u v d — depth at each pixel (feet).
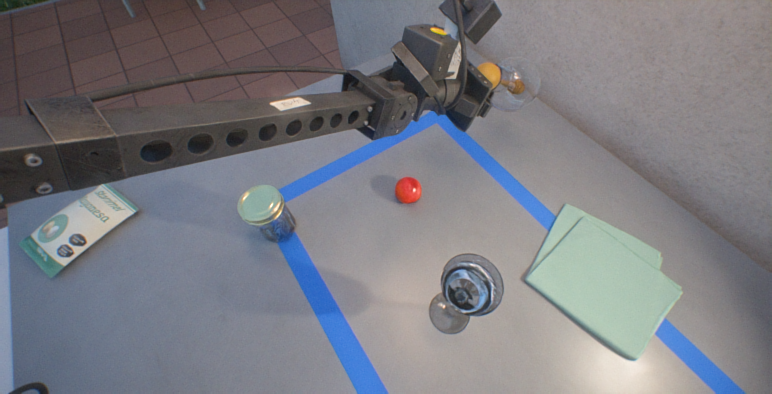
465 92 1.592
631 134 2.440
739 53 1.727
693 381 1.613
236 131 0.894
